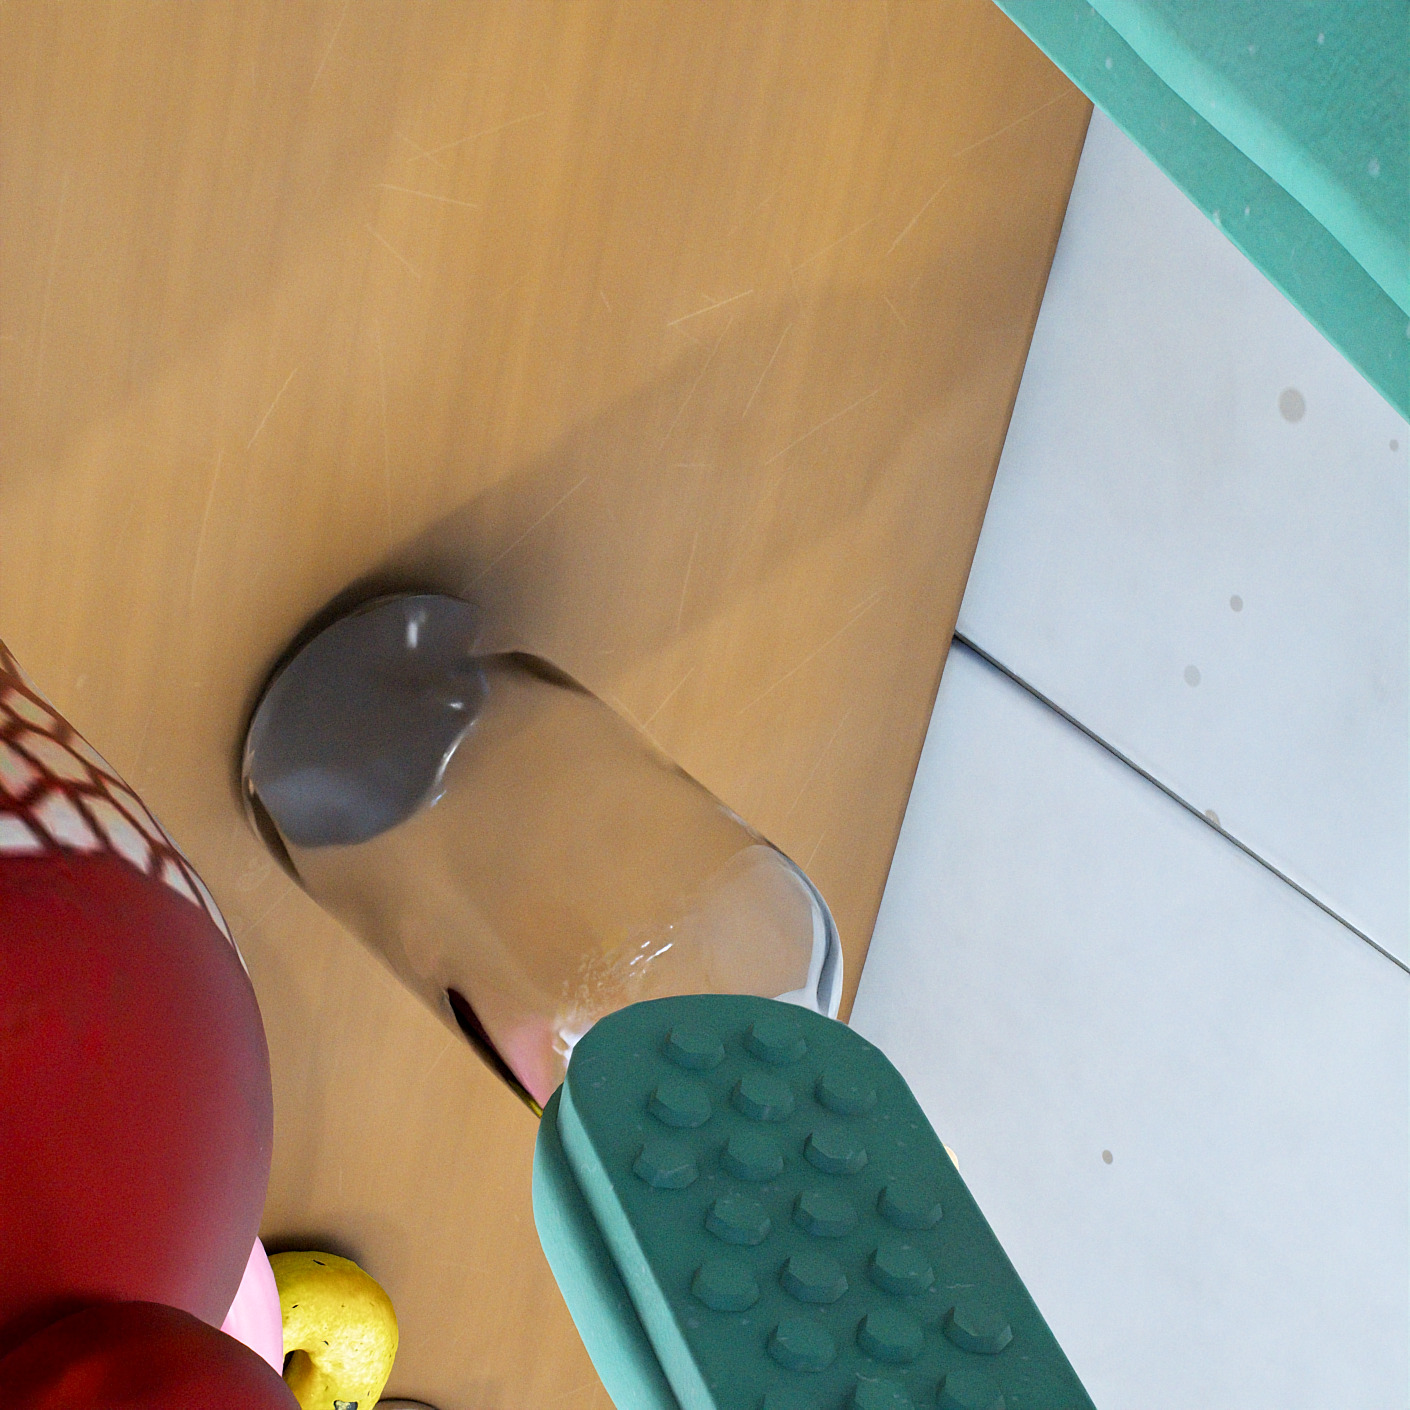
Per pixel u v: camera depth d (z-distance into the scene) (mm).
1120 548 480
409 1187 492
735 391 449
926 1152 171
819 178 438
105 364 386
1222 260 457
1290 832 466
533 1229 514
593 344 429
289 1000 457
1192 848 480
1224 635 469
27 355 379
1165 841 484
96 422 390
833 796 504
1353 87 101
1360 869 457
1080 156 466
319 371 405
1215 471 464
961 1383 156
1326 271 104
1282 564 458
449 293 411
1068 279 479
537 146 407
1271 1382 487
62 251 375
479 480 430
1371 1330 471
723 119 423
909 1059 534
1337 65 102
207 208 384
